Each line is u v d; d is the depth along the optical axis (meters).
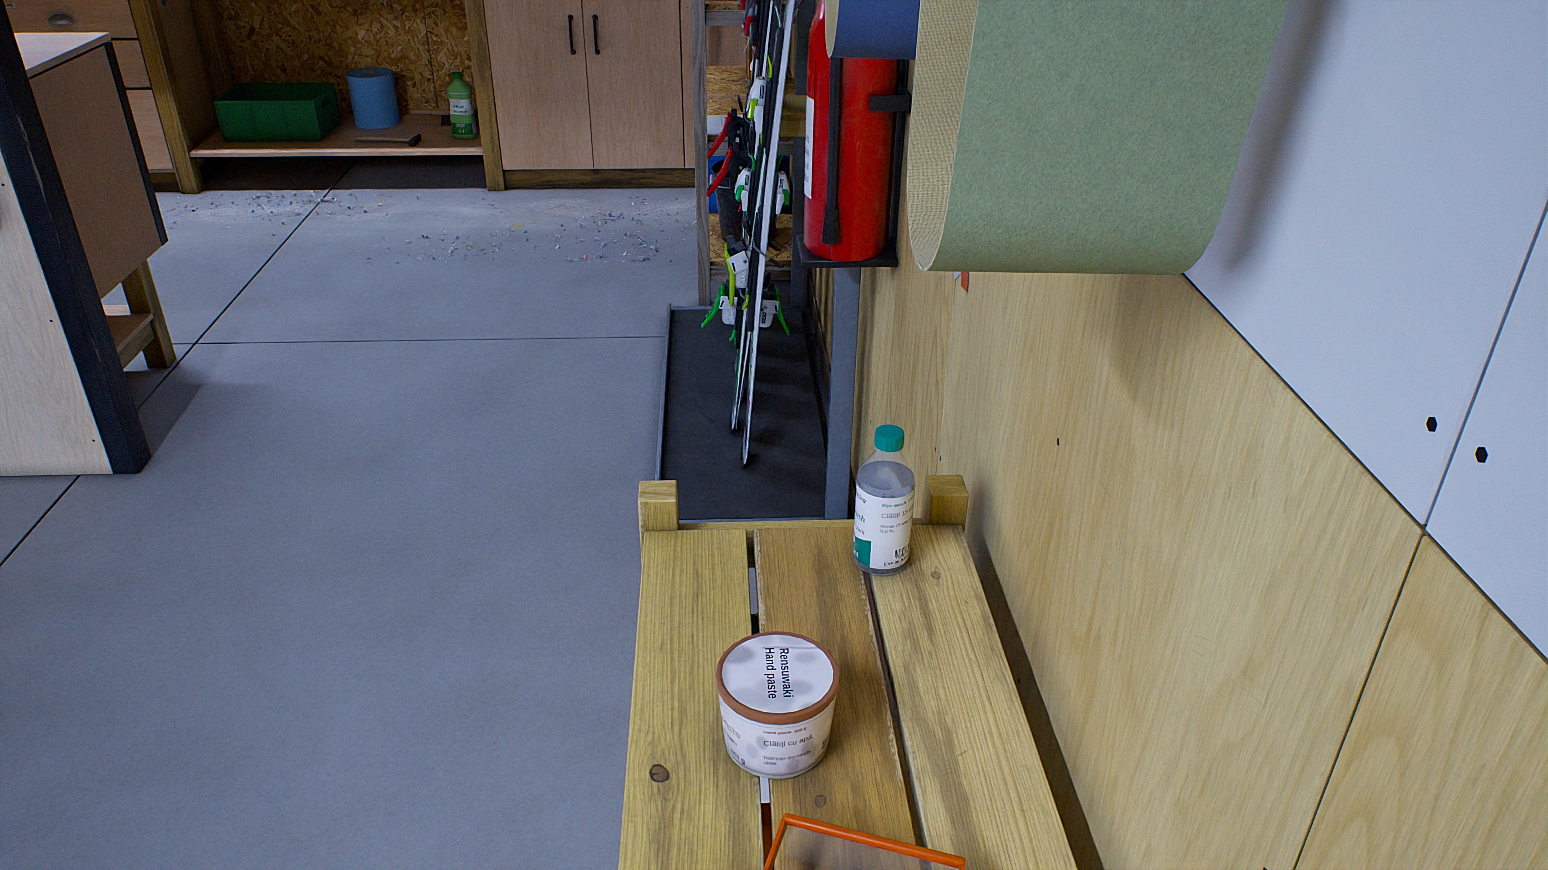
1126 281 0.861
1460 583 0.479
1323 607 0.588
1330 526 0.580
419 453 2.840
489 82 4.359
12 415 2.651
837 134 1.768
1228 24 0.539
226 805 1.879
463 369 3.235
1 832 1.829
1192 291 0.742
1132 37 0.541
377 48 4.869
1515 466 0.445
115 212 2.849
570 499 2.666
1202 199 0.594
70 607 2.316
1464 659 0.478
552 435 2.919
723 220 3.680
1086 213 0.597
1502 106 0.449
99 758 1.966
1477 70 0.463
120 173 2.877
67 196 2.639
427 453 2.840
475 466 2.789
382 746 1.993
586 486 2.714
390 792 1.904
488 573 2.420
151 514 2.603
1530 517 0.437
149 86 4.312
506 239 4.121
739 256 2.445
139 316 3.123
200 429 2.936
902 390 1.901
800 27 3.093
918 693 1.056
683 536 1.269
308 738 2.008
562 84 4.378
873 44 1.106
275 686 2.121
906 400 1.863
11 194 2.380
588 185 4.629
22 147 2.330
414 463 2.799
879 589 1.189
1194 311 0.740
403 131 4.733
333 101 4.766
